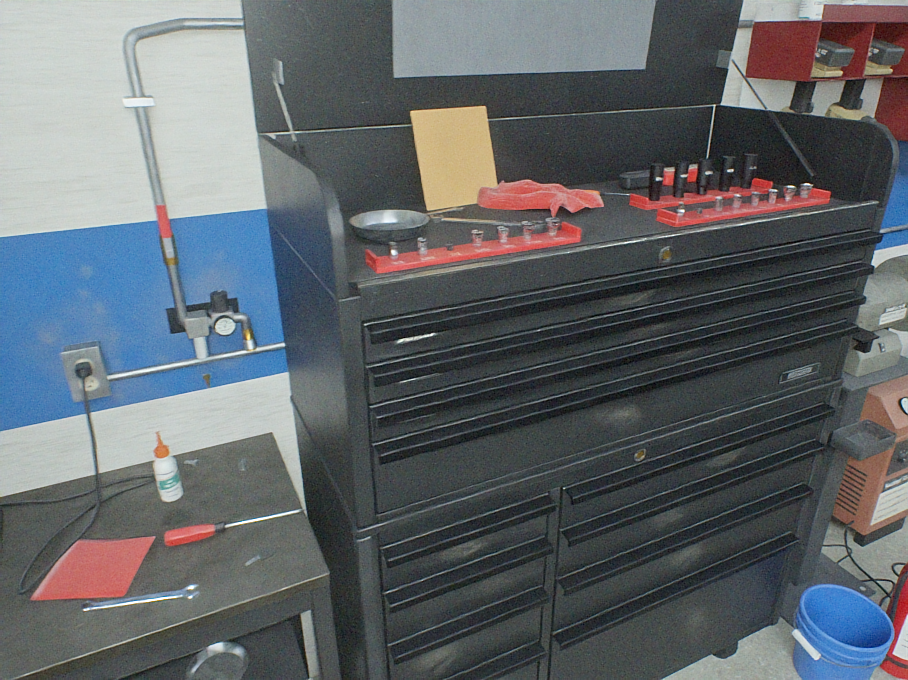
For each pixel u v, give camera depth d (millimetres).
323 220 940
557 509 1348
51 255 1279
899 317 1879
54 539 1268
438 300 1035
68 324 1339
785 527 1781
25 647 1044
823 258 1414
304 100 1316
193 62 1261
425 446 1091
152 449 1516
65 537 1273
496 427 1144
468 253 1122
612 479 1357
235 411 1570
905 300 1870
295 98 1307
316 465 1412
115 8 1177
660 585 1619
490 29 1412
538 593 1398
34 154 1206
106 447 1468
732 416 1476
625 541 1488
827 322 1509
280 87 1286
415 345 1046
